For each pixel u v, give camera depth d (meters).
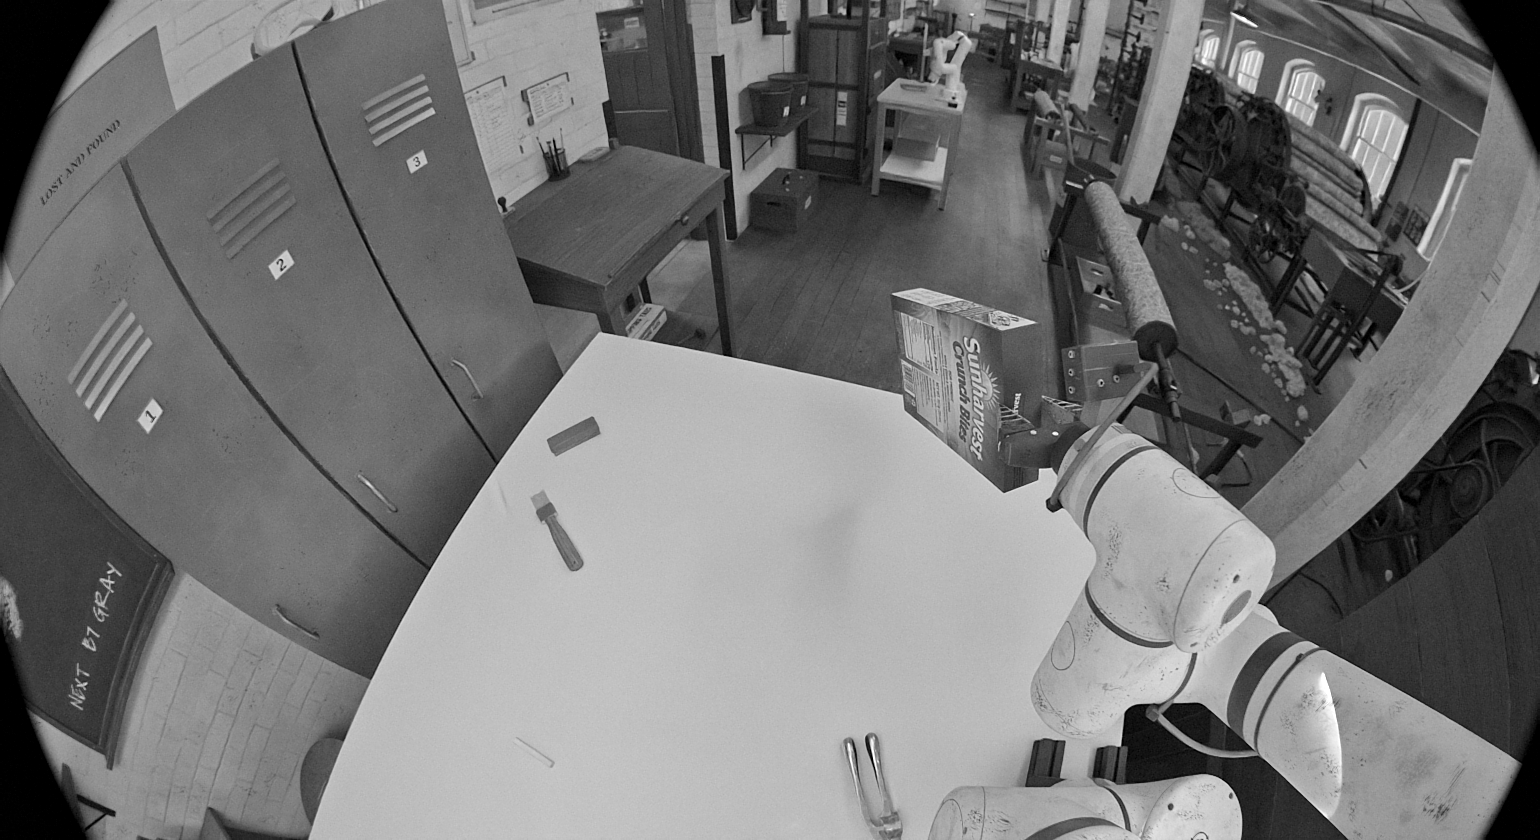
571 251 1.209
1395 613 0.268
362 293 0.623
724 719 0.673
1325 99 3.499
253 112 0.295
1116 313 2.583
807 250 3.060
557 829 0.545
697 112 2.484
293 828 0.676
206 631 0.554
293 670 0.828
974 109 5.797
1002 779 0.592
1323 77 3.579
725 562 0.839
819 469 0.957
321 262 0.524
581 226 1.279
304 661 0.872
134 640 0.317
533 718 0.656
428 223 0.712
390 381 0.735
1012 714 0.656
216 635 0.584
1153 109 2.234
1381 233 3.129
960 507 0.898
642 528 0.880
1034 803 0.346
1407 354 0.499
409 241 0.686
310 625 0.597
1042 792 0.372
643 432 1.020
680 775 0.616
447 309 0.827
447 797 0.547
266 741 0.680
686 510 0.904
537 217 1.278
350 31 0.375
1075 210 3.031
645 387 1.101
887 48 5.655
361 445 0.696
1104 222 2.082
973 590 0.794
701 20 2.016
